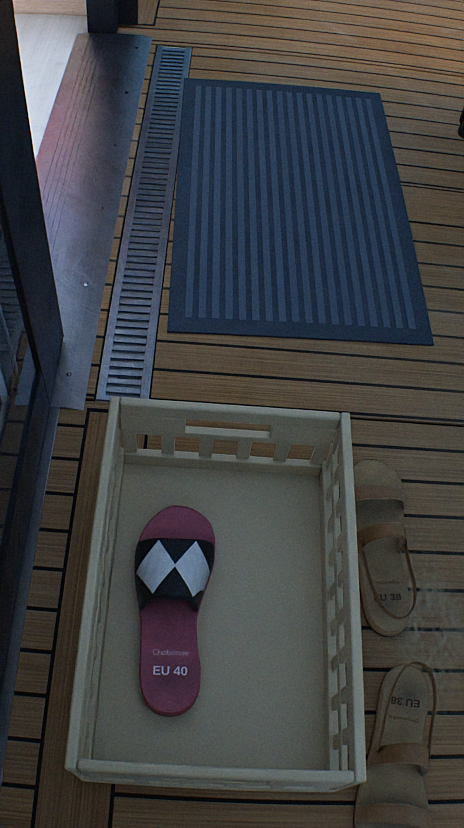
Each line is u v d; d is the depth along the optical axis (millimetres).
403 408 1139
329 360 1177
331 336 1197
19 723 850
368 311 1233
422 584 987
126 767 683
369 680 912
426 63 1684
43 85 1518
